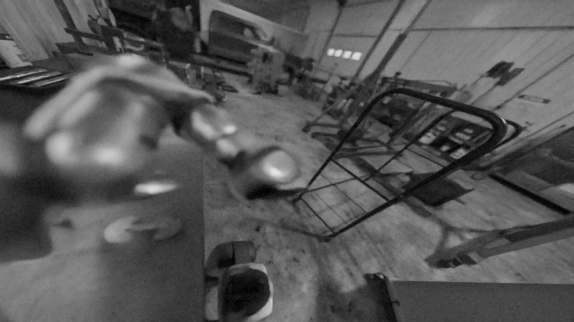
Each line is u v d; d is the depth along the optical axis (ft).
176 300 0.741
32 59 2.746
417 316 2.698
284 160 0.639
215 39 18.656
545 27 10.661
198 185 1.325
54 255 0.766
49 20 3.052
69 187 0.330
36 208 0.357
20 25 2.583
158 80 0.539
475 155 1.845
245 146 0.612
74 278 0.720
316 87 32.770
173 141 1.738
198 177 1.398
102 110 0.381
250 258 1.474
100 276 0.745
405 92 2.206
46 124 0.307
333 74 28.318
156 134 0.483
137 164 0.374
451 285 2.527
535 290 1.880
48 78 2.128
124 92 0.430
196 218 1.088
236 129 0.628
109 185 0.356
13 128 0.292
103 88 0.409
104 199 0.502
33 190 0.287
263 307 1.102
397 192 6.775
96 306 0.669
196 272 0.845
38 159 0.279
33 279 0.688
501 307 2.024
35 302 0.640
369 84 8.638
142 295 0.728
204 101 0.630
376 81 8.671
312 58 32.491
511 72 11.996
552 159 9.570
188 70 2.210
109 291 0.713
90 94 0.401
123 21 16.896
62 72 2.361
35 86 1.859
